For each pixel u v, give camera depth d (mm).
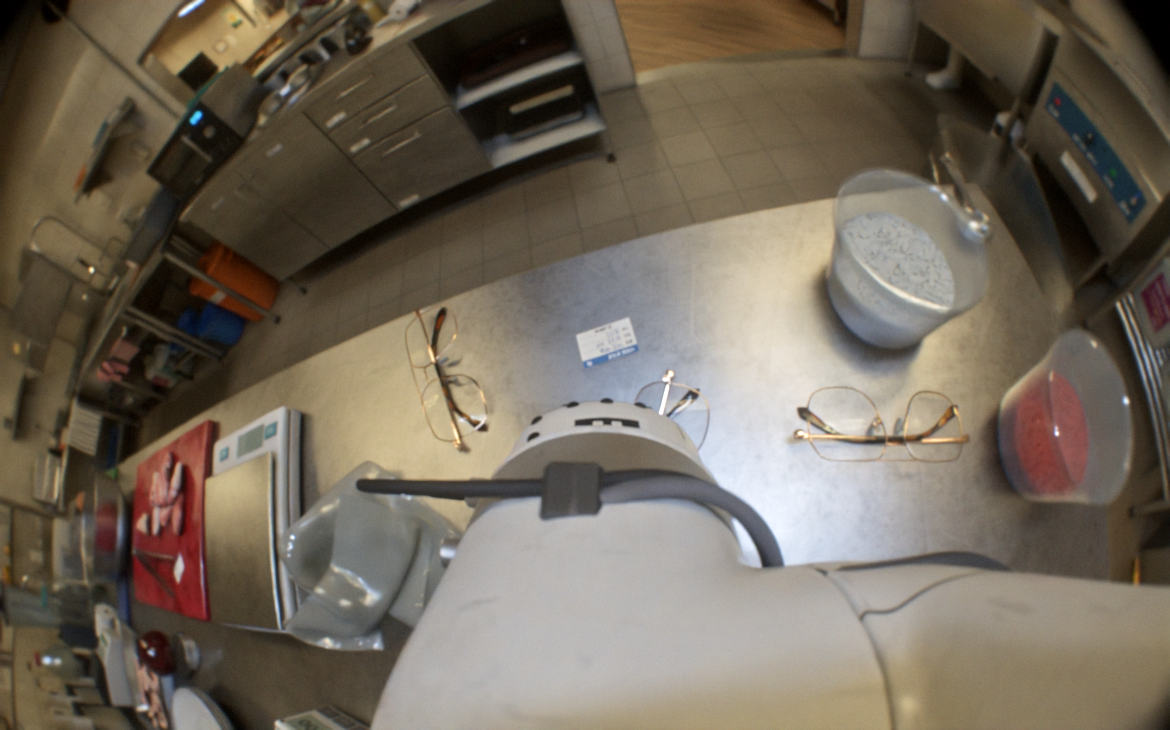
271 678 327
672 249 328
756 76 1469
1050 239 571
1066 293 530
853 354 259
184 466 468
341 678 303
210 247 1683
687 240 326
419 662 50
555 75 1557
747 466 263
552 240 1474
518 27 1293
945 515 205
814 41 1459
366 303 1705
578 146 1606
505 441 322
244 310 1904
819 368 265
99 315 1911
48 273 1178
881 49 1250
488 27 1269
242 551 333
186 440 484
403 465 345
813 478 246
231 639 362
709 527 80
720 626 51
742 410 274
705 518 82
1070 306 520
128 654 432
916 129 1145
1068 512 155
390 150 1243
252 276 1844
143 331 1613
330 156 1222
